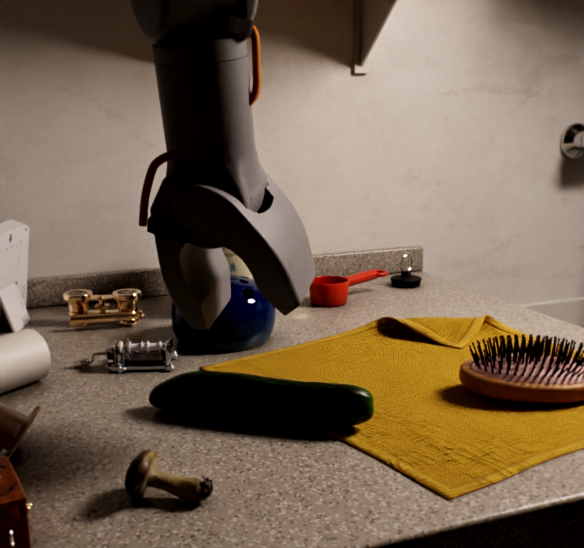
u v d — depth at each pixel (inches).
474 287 51.00
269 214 21.76
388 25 44.98
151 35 19.59
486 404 26.11
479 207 49.86
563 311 53.52
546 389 25.43
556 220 52.33
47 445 23.39
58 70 38.94
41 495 20.30
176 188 20.70
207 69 19.56
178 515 19.18
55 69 38.88
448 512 19.16
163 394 25.41
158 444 23.35
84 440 23.71
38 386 28.54
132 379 29.16
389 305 39.86
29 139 39.10
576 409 25.57
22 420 22.37
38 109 38.97
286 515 19.11
